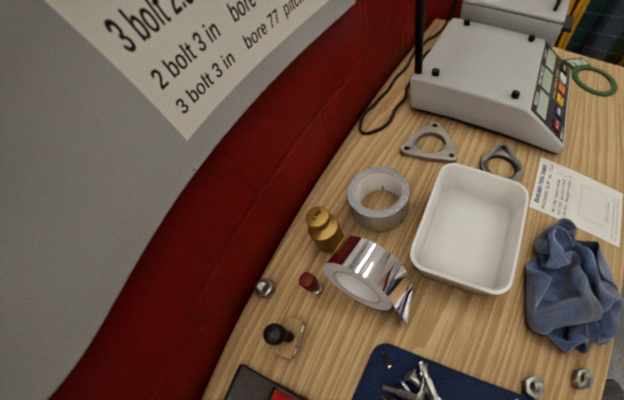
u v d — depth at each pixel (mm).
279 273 435
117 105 152
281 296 423
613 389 919
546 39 495
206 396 378
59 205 145
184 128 203
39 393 168
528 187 464
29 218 137
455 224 442
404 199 410
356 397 368
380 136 516
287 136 368
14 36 120
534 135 457
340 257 318
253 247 398
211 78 205
